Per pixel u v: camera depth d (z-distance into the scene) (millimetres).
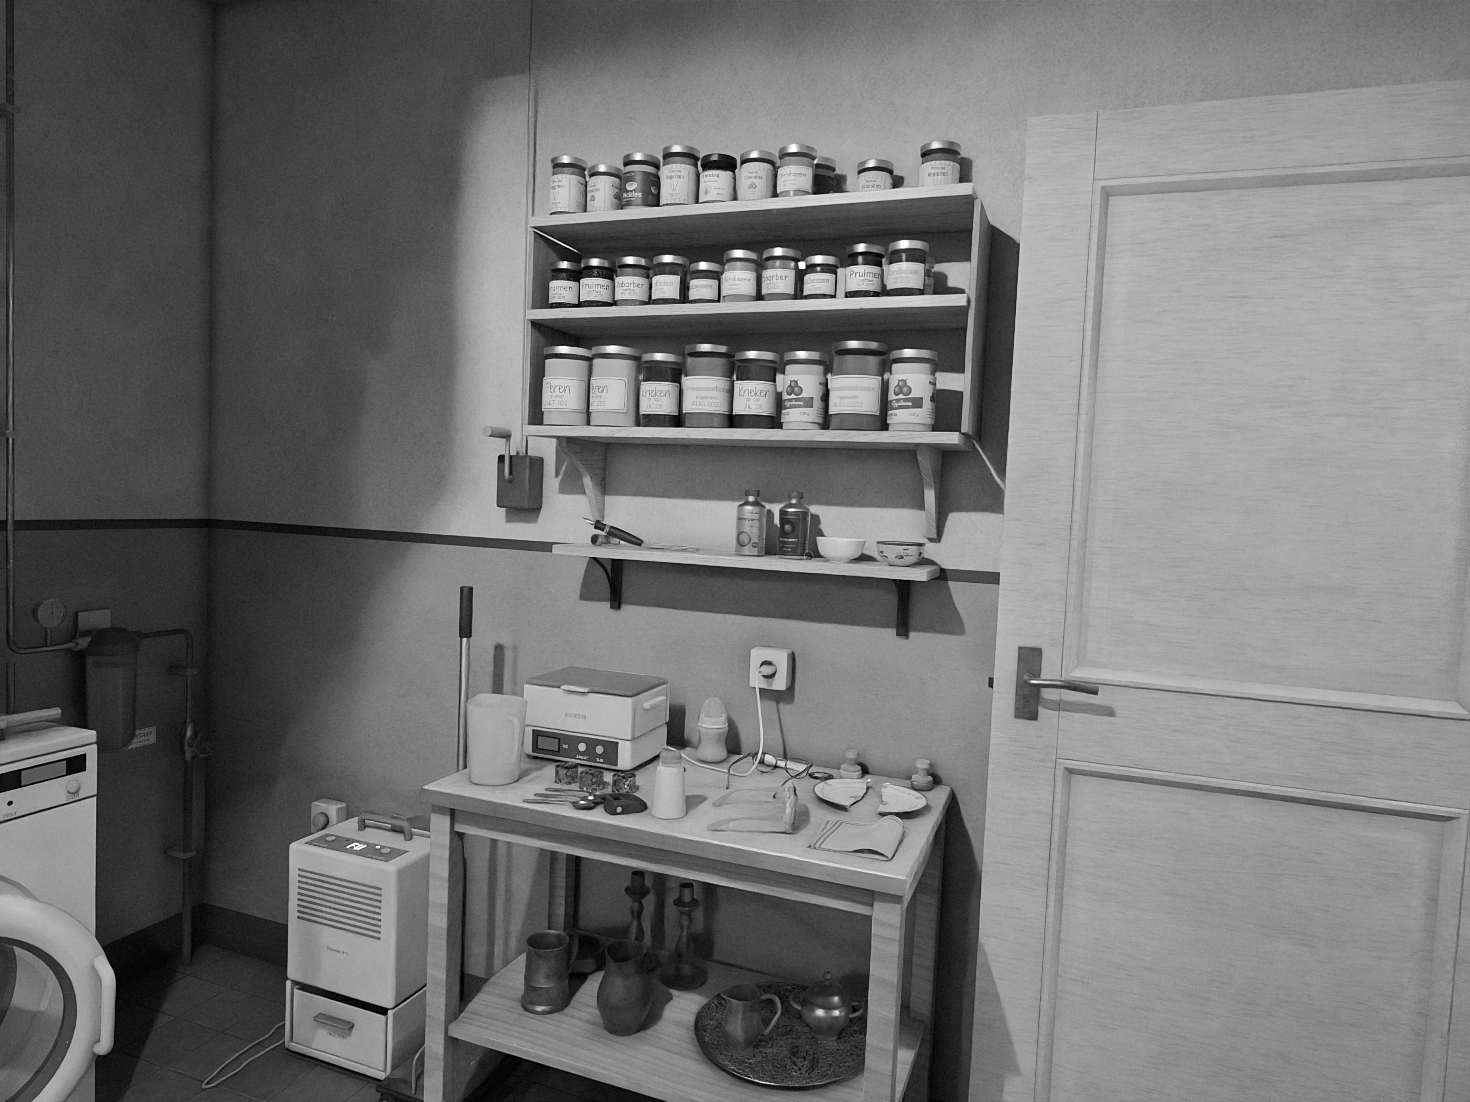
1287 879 1540
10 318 2019
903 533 1884
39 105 2108
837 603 1939
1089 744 1628
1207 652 1566
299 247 2422
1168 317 1565
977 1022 1711
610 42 2078
